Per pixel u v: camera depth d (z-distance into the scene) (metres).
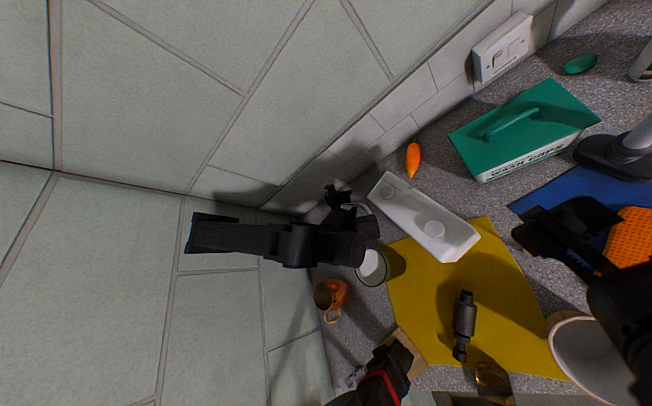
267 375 0.495
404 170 0.592
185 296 0.452
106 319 0.354
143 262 0.428
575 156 0.365
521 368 0.357
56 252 0.350
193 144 0.430
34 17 0.229
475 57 0.396
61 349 0.308
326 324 0.664
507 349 0.374
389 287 0.547
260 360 0.498
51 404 0.281
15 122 0.312
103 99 0.316
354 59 0.361
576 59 0.382
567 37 0.411
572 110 0.308
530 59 0.444
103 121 0.344
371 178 0.666
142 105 0.338
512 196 0.416
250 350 0.493
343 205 0.724
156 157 0.434
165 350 0.389
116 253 0.405
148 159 0.433
